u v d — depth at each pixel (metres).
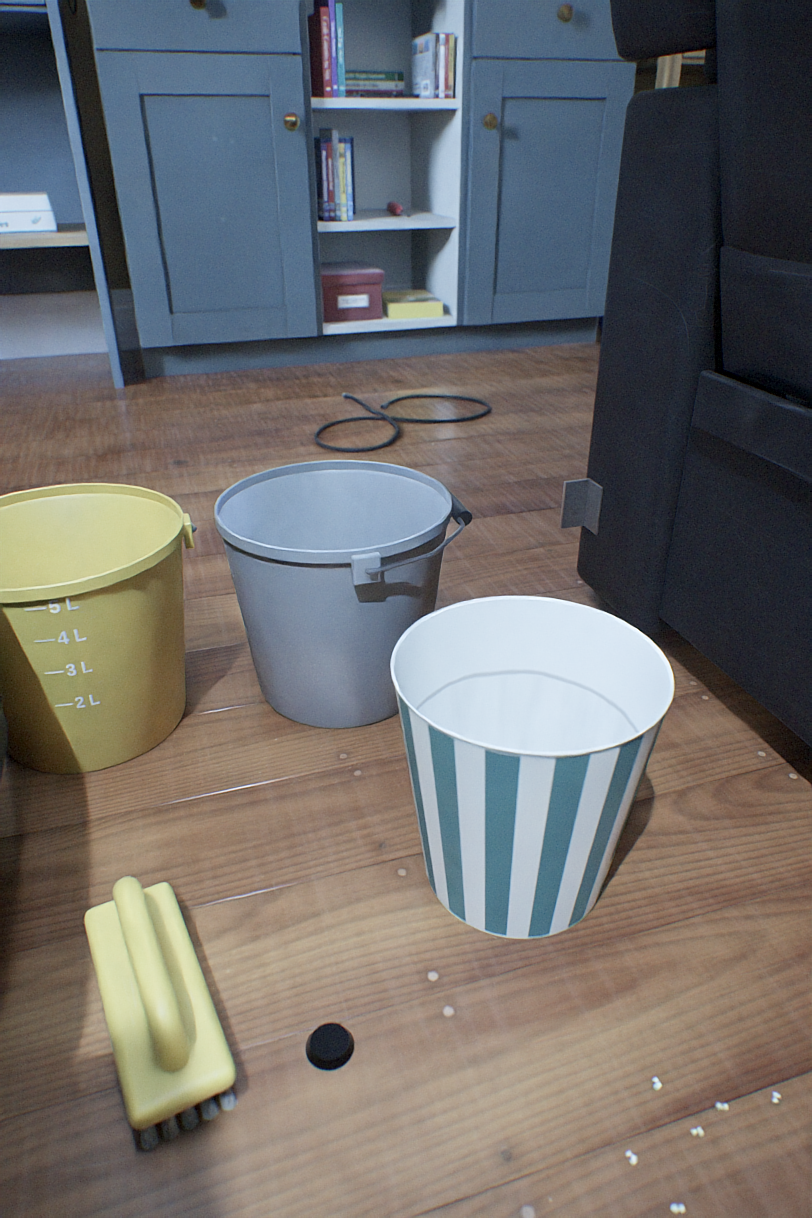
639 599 0.880
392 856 0.655
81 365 2.078
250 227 1.837
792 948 0.579
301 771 0.743
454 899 0.591
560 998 0.547
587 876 0.562
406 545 0.698
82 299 2.142
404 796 0.715
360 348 2.091
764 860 0.650
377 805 0.705
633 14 0.691
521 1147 0.466
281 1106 0.486
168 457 1.476
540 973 0.563
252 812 0.698
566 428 1.613
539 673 0.654
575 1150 0.465
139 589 0.678
